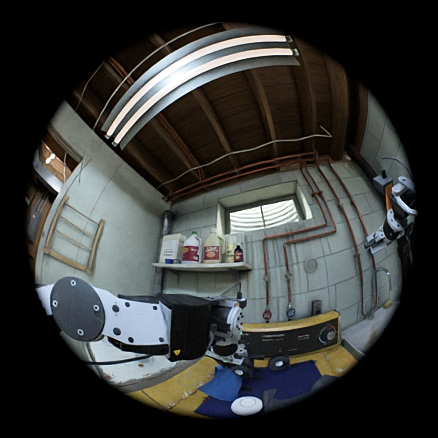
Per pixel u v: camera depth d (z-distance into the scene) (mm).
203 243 1020
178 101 623
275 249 747
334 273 478
